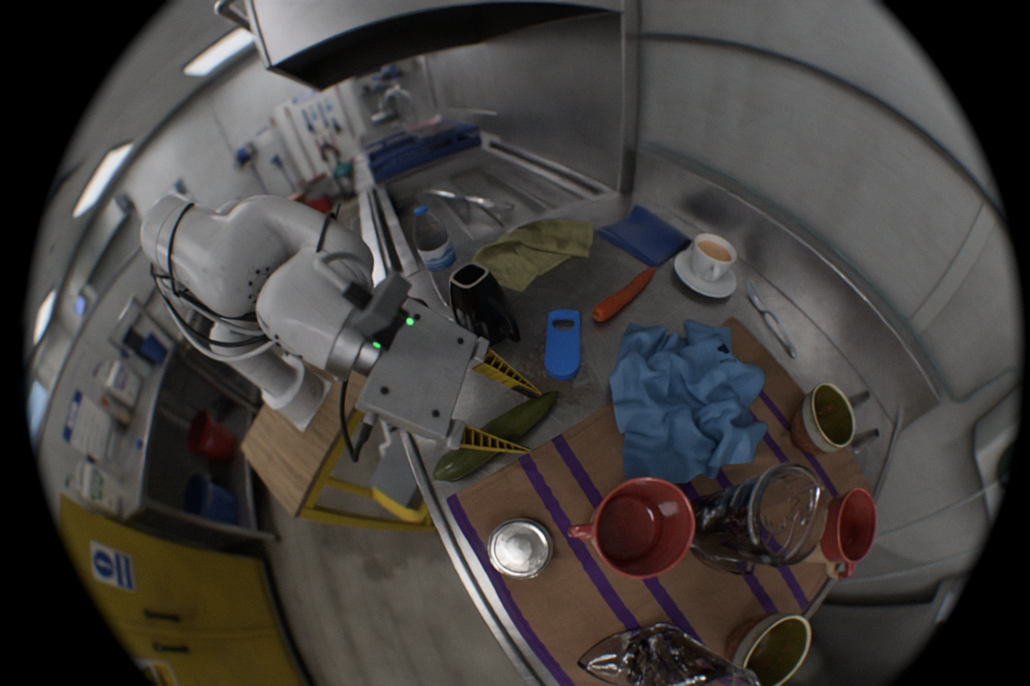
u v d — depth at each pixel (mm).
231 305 158
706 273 405
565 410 346
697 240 410
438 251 372
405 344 236
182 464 825
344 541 991
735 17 158
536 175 789
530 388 325
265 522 1016
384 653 672
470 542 265
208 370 1030
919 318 145
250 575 674
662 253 487
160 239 102
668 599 201
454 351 265
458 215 853
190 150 1456
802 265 343
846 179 197
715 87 305
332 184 3385
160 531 404
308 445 472
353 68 559
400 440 1019
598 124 572
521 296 465
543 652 185
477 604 218
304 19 121
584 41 408
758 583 180
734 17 159
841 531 159
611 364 375
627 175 636
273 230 177
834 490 207
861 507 141
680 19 239
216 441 944
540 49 525
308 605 770
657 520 247
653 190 595
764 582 178
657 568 174
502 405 359
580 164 731
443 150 1007
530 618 211
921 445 146
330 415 509
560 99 617
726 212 449
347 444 207
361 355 210
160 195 1437
